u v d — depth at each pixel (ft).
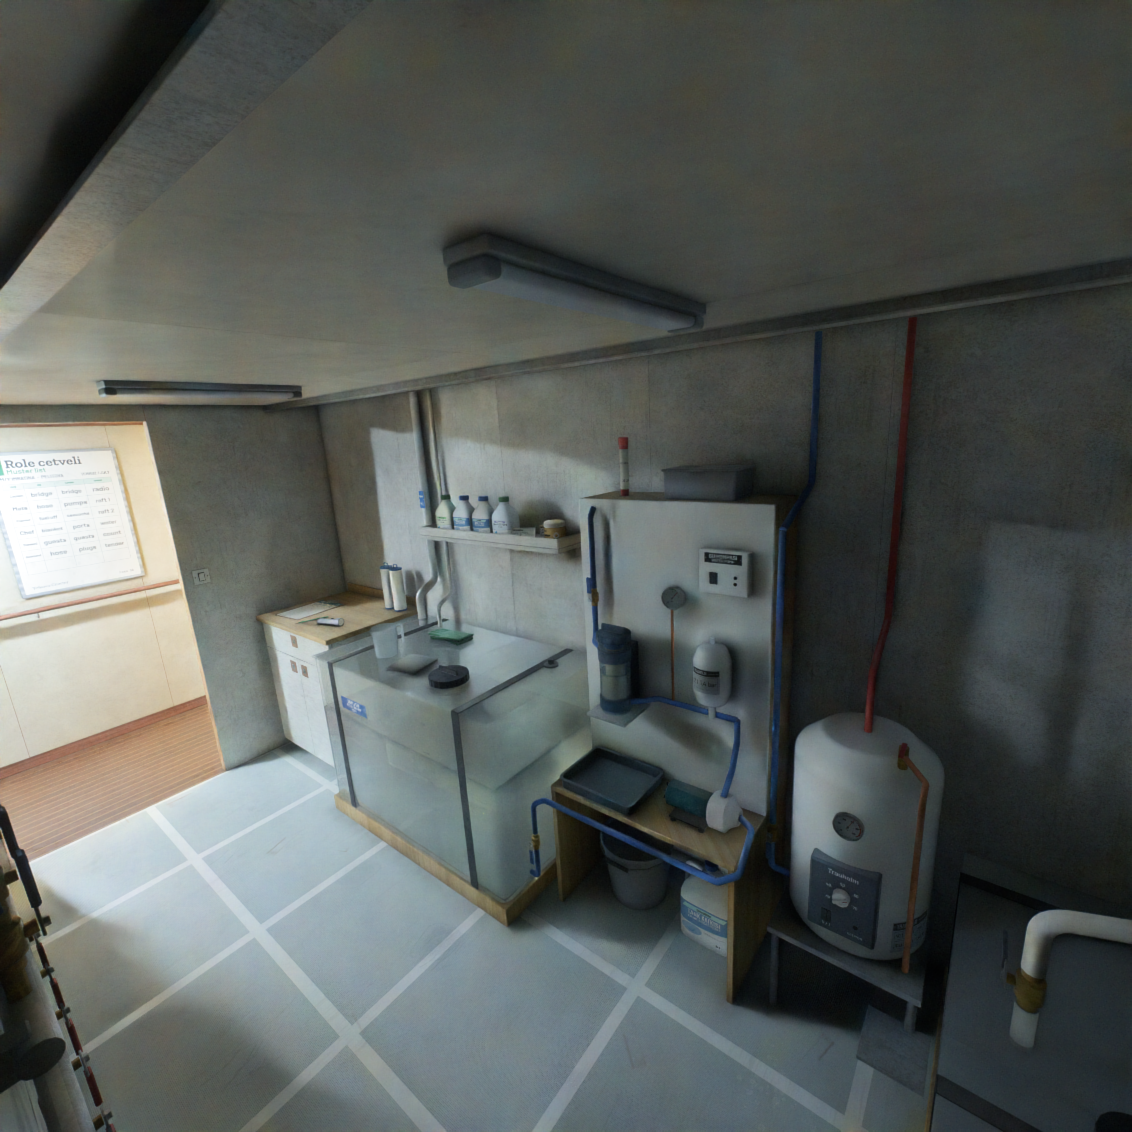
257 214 2.005
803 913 5.396
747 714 5.865
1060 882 5.115
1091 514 4.437
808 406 5.549
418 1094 5.120
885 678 5.664
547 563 8.217
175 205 1.895
